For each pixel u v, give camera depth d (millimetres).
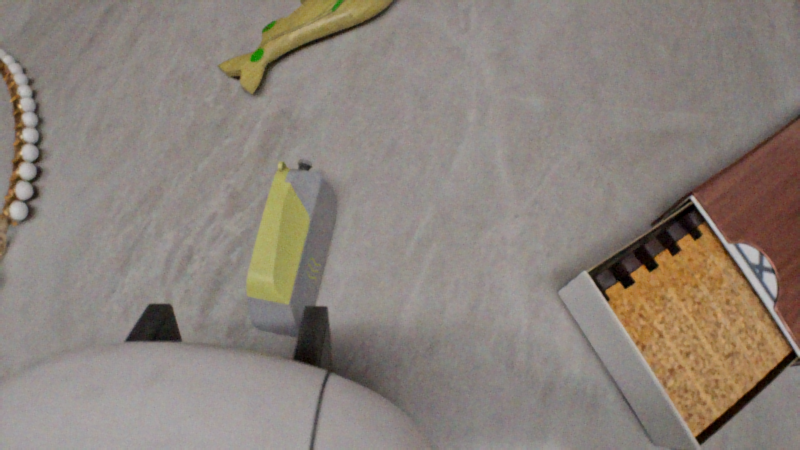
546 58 189
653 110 182
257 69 177
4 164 171
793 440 138
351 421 57
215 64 187
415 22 195
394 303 155
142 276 157
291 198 145
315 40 191
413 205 167
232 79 185
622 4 201
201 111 179
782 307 126
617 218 166
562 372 148
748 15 203
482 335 152
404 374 147
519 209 167
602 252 161
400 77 185
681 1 203
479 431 141
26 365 145
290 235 142
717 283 133
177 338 94
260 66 178
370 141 175
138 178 169
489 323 153
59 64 188
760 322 129
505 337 151
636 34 195
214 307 154
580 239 163
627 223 165
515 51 190
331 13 183
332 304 155
